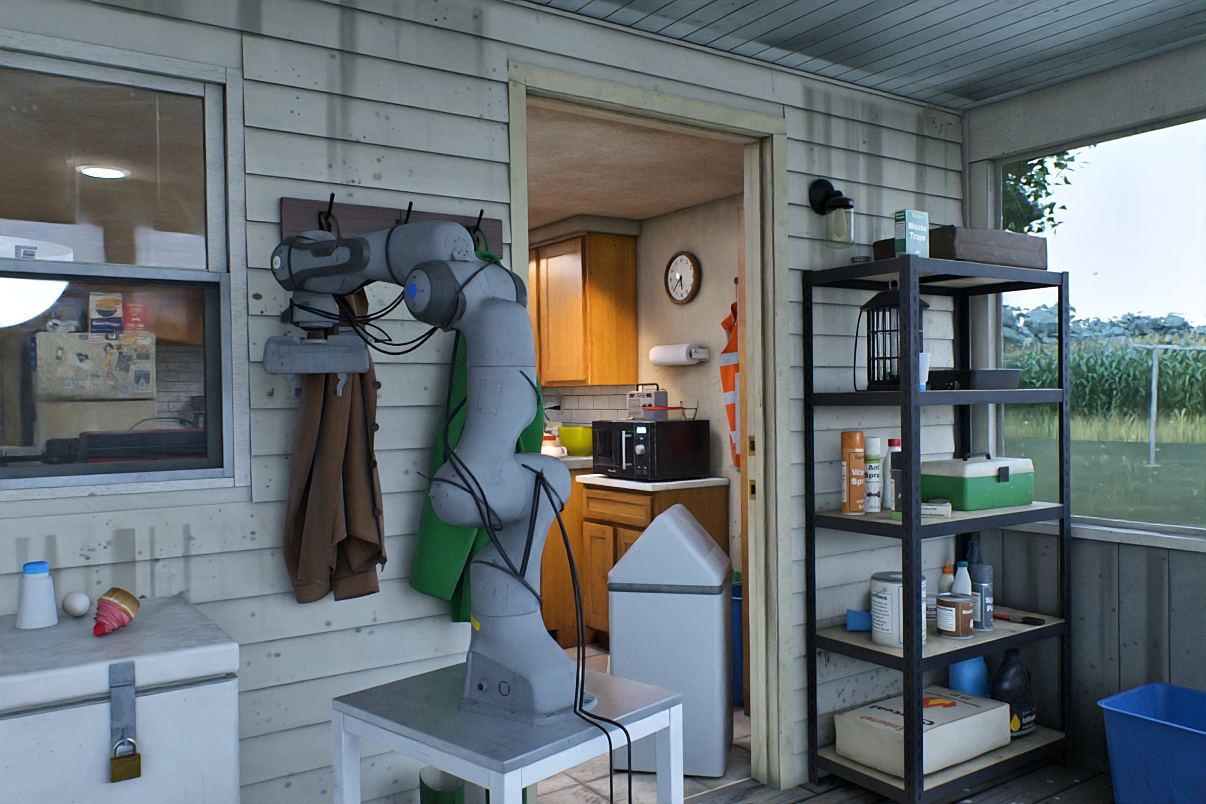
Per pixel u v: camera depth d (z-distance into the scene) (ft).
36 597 5.357
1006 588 10.953
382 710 4.803
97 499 6.241
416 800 7.483
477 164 7.764
